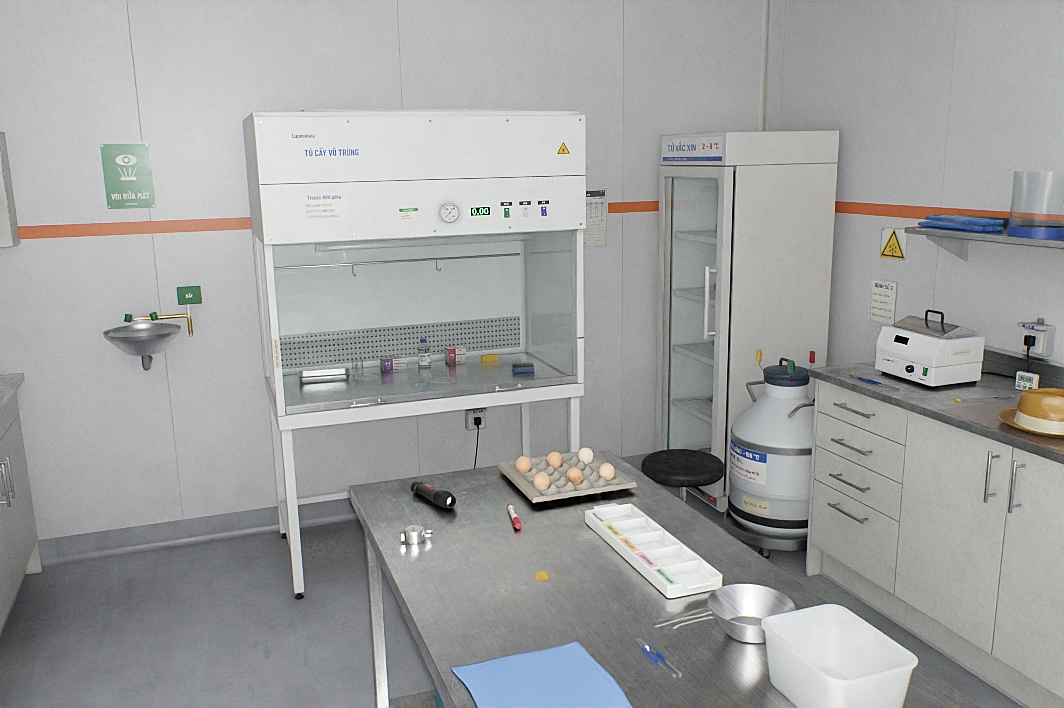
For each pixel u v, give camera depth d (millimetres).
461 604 1832
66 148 3781
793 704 1479
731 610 1755
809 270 4323
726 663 1601
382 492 2455
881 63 4021
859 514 3468
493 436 4712
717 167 4113
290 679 3135
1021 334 3458
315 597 3719
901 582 3284
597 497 2388
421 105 4244
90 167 3826
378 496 2426
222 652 3317
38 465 3991
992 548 2877
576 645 1660
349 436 4448
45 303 3871
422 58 4203
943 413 2973
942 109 3720
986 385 3310
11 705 3017
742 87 4798
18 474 3729
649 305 4870
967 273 3676
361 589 3780
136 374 4054
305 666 3214
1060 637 2669
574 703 1487
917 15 3800
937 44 3713
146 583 3874
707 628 1720
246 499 4336
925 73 3788
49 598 3757
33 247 3813
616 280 4773
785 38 4644
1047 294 3335
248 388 4235
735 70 4763
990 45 3470
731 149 4049
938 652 3220
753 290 4238
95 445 4055
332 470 4453
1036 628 2746
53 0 3660
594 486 2426
